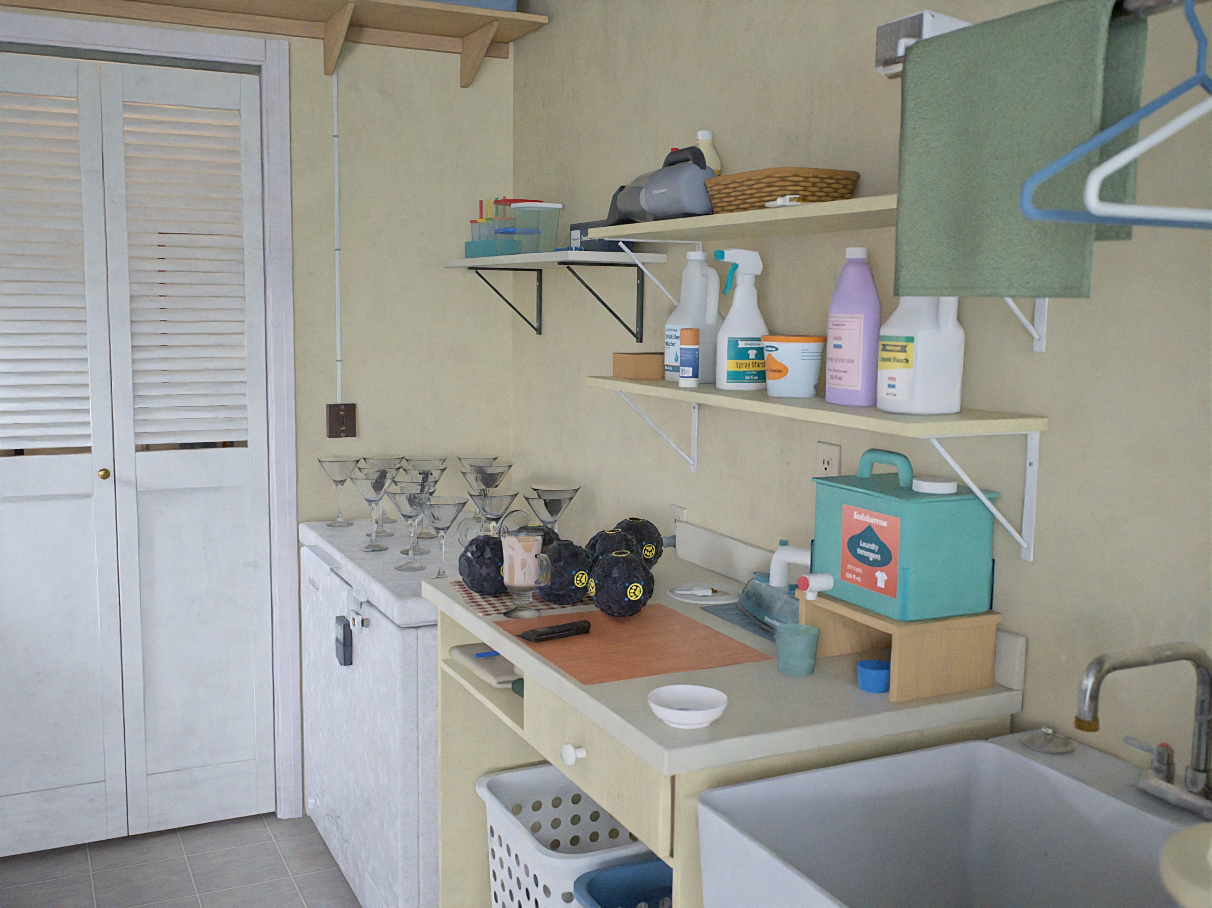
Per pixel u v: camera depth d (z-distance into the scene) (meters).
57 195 3.002
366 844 2.763
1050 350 1.700
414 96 3.329
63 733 3.153
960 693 1.746
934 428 1.617
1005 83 1.274
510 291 3.519
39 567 3.081
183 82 3.084
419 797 2.522
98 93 3.002
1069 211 1.044
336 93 3.232
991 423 1.660
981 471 1.833
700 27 2.512
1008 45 1.269
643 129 2.756
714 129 2.480
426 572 2.697
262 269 3.223
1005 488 1.789
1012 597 1.786
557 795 2.525
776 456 2.328
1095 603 1.648
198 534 3.242
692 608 2.211
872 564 1.747
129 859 3.146
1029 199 1.021
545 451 3.350
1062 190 1.217
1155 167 1.532
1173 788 1.458
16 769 3.114
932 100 1.379
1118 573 1.611
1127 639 1.602
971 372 1.843
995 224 1.292
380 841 2.649
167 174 3.108
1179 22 1.492
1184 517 1.516
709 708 1.639
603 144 2.943
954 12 1.842
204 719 3.307
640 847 2.146
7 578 3.051
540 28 3.256
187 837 3.278
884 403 1.752
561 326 3.216
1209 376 1.475
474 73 3.312
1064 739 1.658
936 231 1.386
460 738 2.460
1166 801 1.472
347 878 2.949
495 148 3.448
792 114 2.232
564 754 1.746
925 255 1.403
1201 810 1.422
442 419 3.475
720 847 1.413
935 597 1.713
